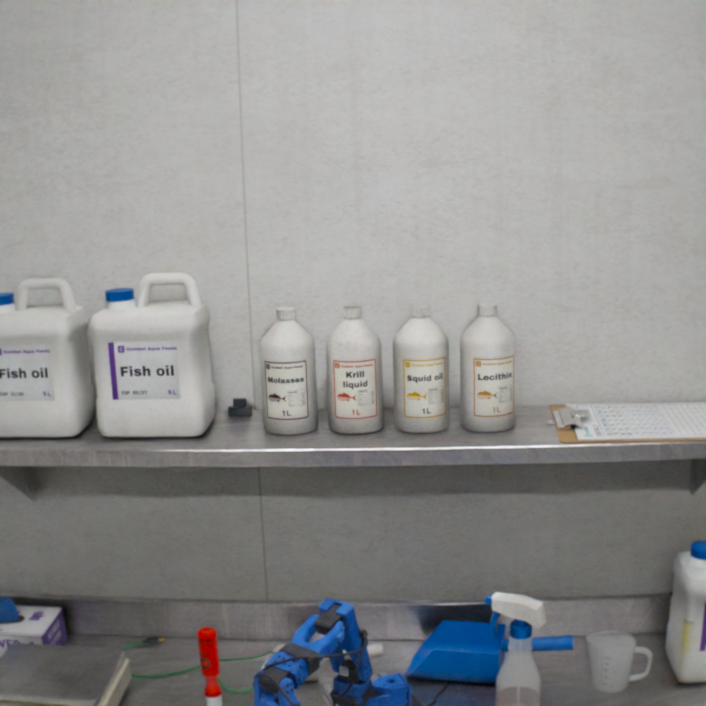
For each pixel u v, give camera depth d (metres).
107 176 1.806
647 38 1.686
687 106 1.709
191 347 1.682
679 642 1.727
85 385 1.786
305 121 1.762
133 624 1.985
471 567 1.931
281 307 1.725
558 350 1.825
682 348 1.808
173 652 1.928
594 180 1.751
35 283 1.725
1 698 1.626
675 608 1.766
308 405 1.720
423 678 1.796
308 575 1.957
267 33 1.730
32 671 1.702
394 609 1.938
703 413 1.733
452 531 1.917
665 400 1.832
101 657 1.757
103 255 1.840
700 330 1.798
